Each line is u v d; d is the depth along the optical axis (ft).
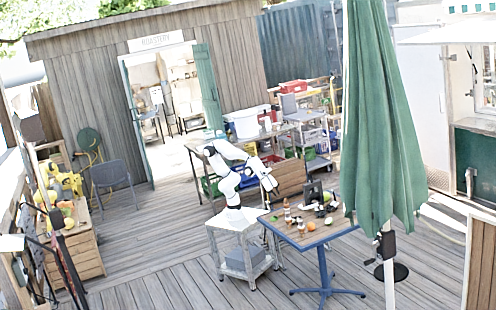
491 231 6.689
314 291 11.633
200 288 13.119
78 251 14.164
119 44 22.127
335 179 19.473
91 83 21.973
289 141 20.435
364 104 6.384
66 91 21.563
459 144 15.168
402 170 6.543
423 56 14.983
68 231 14.068
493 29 10.644
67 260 9.873
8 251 7.393
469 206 14.612
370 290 11.433
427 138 15.980
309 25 27.705
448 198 15.529
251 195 19.536
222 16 23.904
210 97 23.443
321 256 11.153
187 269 14.349
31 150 9.129
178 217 18.659
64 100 21.611
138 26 22.281
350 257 13.203
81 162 22.550
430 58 14.672
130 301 13.042
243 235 11.992
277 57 33.064
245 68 25.073
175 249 15.875
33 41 20.427
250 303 11.961
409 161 6.641
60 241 9.709
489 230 6.724
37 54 20.626
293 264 13.494
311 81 26.829
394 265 12.069
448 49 13.911
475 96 13.753
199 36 23.672
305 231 10.245
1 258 7.608
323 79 27.133
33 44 20.456
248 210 13.099
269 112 24.757
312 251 13.994
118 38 22.014
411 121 6.490
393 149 6.451
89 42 21.494
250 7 24.419
